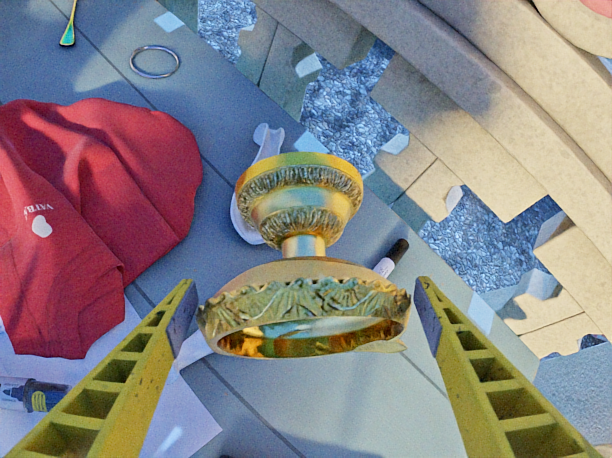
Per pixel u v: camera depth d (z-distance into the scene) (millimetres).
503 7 252
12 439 192
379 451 273
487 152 355
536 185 338
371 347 171
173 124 332
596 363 489
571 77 248
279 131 350
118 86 355
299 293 109
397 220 394
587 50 237
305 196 148
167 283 282
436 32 282
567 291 380
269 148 347
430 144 395
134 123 320
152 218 284
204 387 256
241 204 163
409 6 284
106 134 302
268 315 110
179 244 301
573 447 66
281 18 419
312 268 118
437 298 125
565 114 268
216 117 378
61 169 276
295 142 397
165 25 423
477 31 278
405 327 136
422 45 296
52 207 246
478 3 263
